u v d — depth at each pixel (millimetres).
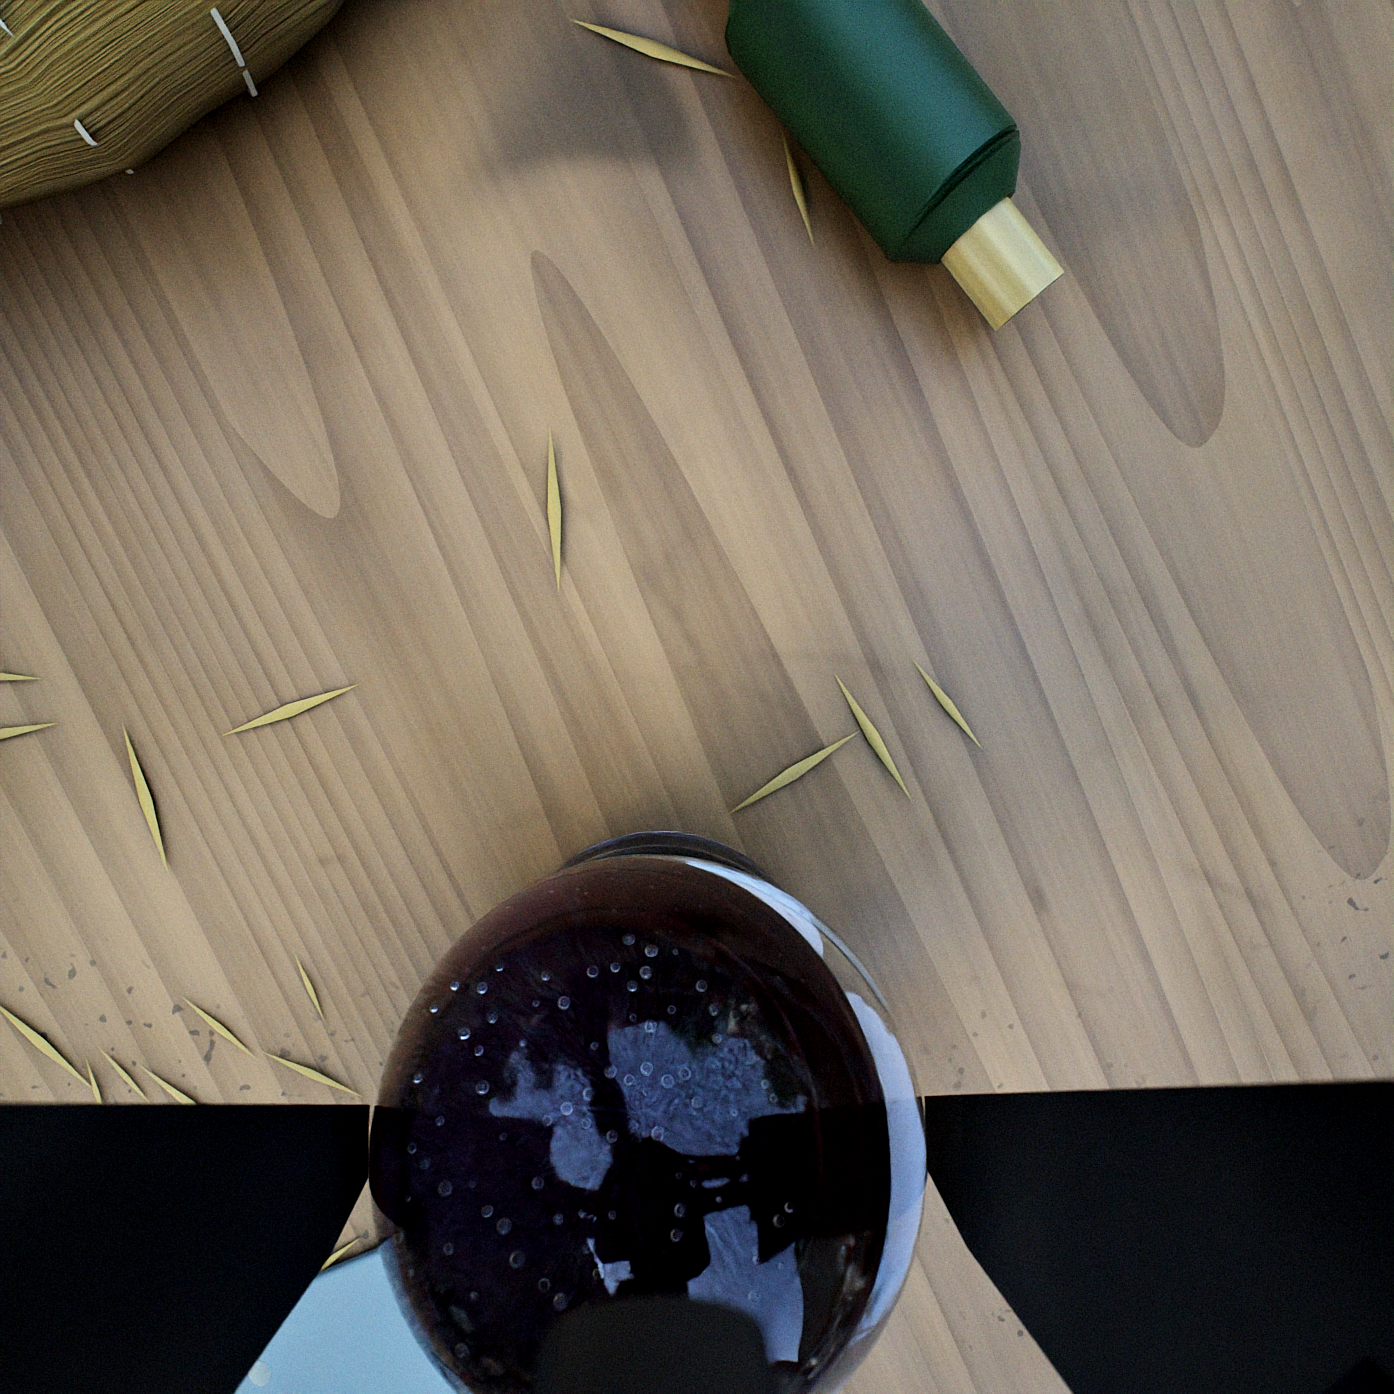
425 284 168
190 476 173
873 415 168
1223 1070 182
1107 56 160
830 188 164
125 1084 188
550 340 168
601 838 179
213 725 178
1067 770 175
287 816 180
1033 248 146
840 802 177
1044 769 175
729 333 167
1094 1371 84
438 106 164
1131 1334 79
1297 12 159
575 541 173
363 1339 190
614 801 178
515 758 178
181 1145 80
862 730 175
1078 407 167
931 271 165
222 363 170
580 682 176
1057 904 178
